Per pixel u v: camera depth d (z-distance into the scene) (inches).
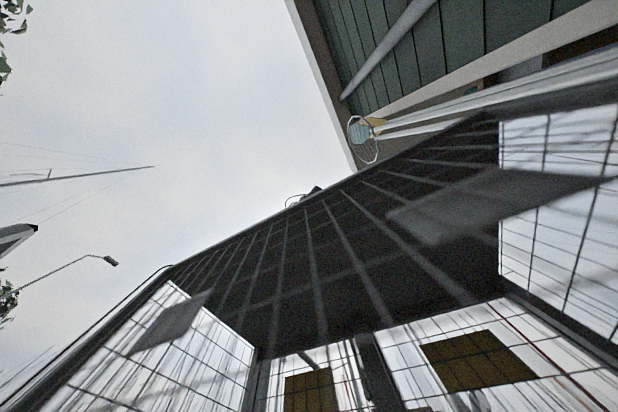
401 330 3.31
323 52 58.05
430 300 18.65
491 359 13.43
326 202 13.30
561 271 2.89
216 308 19.60
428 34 25.41
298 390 18.02
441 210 5.83
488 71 20.89
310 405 16.51
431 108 23.88
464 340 15.06
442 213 5.69
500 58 19.34
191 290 18.19
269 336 22.25
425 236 5.23
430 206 6.29
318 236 14.80
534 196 4.55
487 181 5.92
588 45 22.07
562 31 14.86
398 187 12.68
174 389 4.77
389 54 34.15
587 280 2.65
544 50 16.38
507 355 13.21
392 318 19.06
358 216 13.85
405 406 13.36
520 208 4.22
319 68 59.44
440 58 25.41
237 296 18.59
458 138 11.10
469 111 65.70
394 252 15.56
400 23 25.73
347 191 12.86
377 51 33.03
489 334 14.55
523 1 16.06
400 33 26.99
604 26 13.20
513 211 4.25
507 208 4.65
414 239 14.87
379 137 26.89
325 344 3.79
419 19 25.61
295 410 16.75
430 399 2.43
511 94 12.87
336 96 63.81
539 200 4.38
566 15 14.33
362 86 49.00
